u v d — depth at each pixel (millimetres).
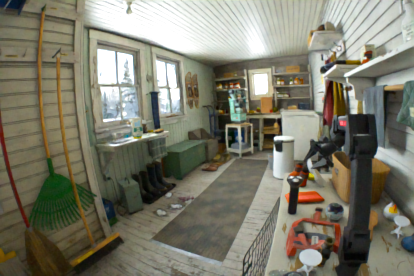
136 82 2485
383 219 490
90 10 1332
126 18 1678
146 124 2456
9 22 576
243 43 3001
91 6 1275
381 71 588
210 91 4660
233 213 1810
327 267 385
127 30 1972
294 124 2815
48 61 853
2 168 640
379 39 654
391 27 510
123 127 2230
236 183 2551
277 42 2952
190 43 2813
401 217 391
